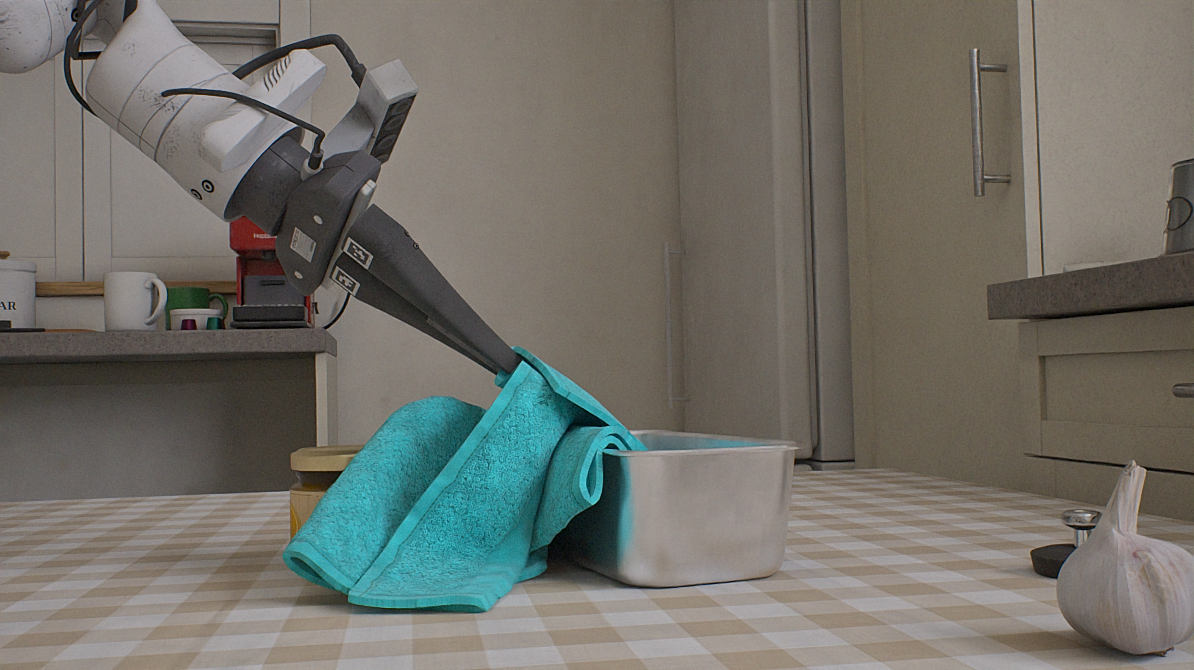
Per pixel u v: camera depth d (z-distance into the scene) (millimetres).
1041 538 753
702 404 2210
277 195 657
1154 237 1294
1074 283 1070
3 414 2138
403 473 648
